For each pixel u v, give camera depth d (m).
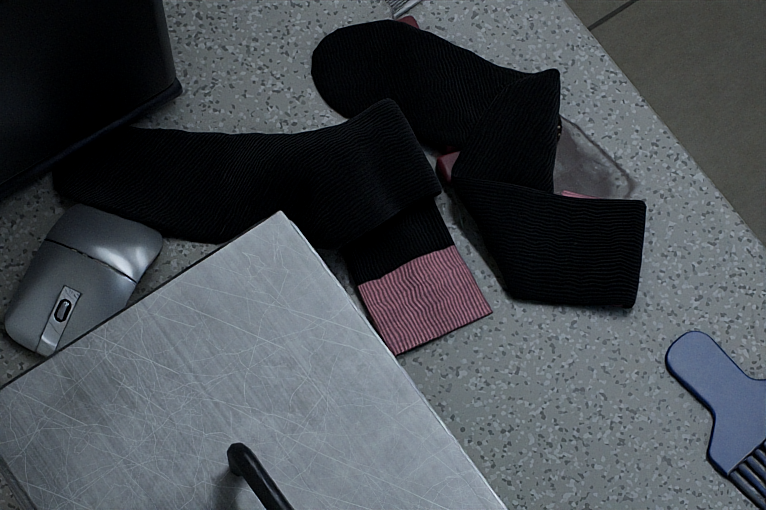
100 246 1.189
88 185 1.225
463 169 1.218
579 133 1.245
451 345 1.203
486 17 1.267
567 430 1.188
